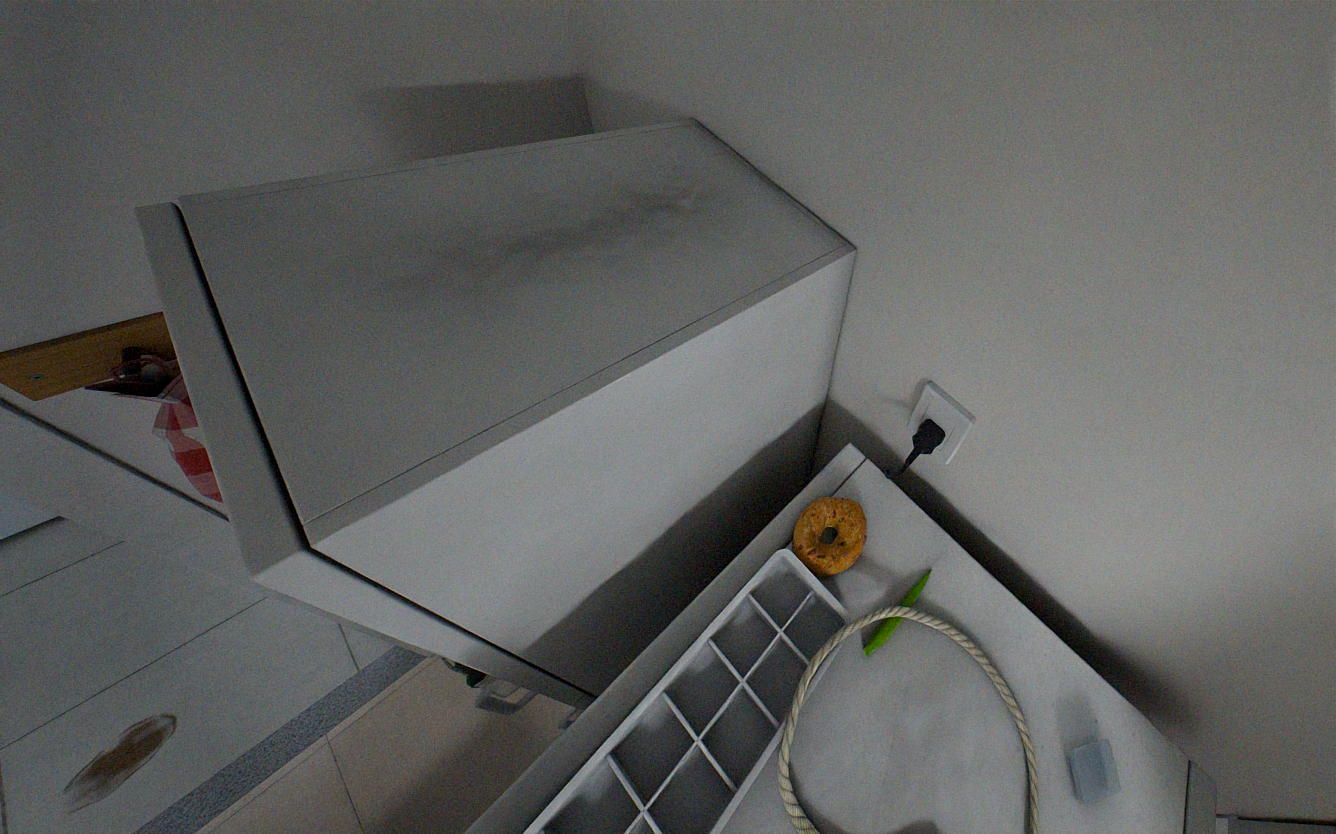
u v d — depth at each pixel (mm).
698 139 575
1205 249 306
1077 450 446
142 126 455
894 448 653
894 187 448
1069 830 387
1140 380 374
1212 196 291
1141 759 443
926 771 388
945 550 540
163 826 897
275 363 247
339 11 526
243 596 1166
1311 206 262
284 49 507
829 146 480
